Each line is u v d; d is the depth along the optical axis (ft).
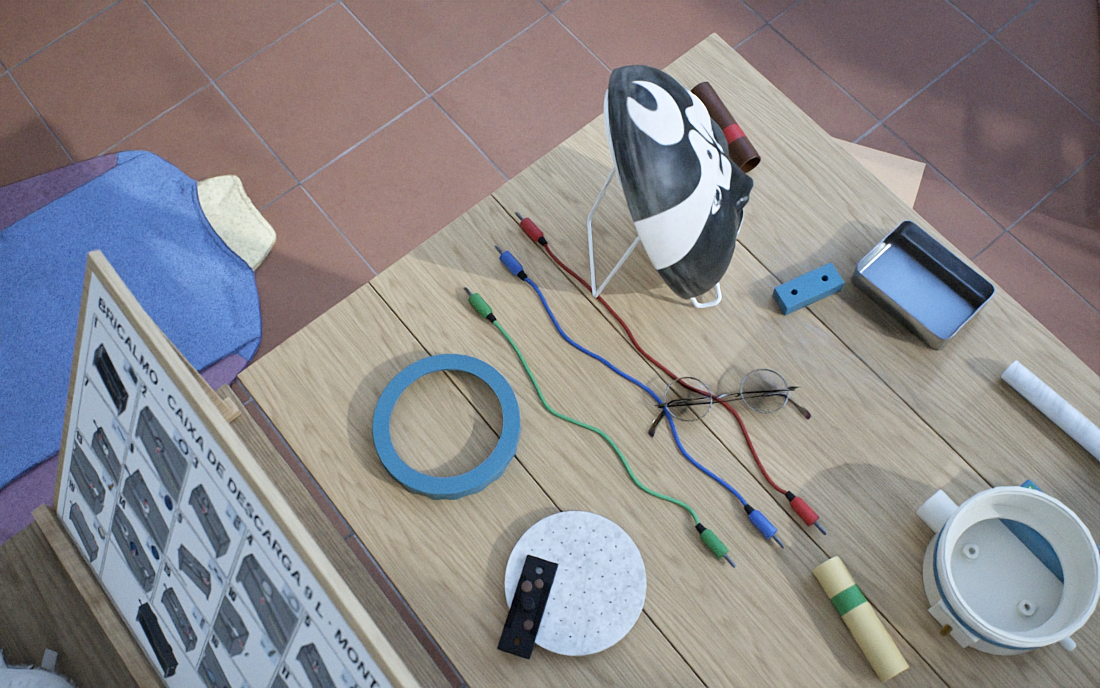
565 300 3.439
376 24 7.207
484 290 3.464
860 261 3.350
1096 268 6.309
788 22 7.082
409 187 6.706
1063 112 6.735
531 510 3.175
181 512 2.571
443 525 3.168
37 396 6.202
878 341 3.343
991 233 6.425
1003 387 3.270
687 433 3.250
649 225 2.817
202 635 2.693
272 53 7.147
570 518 3.122
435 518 3.178
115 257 6.541
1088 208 6.464
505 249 3.520
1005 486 3.152
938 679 2.952
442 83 7.003
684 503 3.155
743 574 3.080
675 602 3.057
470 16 7.204
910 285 3.409
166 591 2.769
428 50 7.109
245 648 2.544
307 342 3.416
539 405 3.303
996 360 3.304
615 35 7.097
